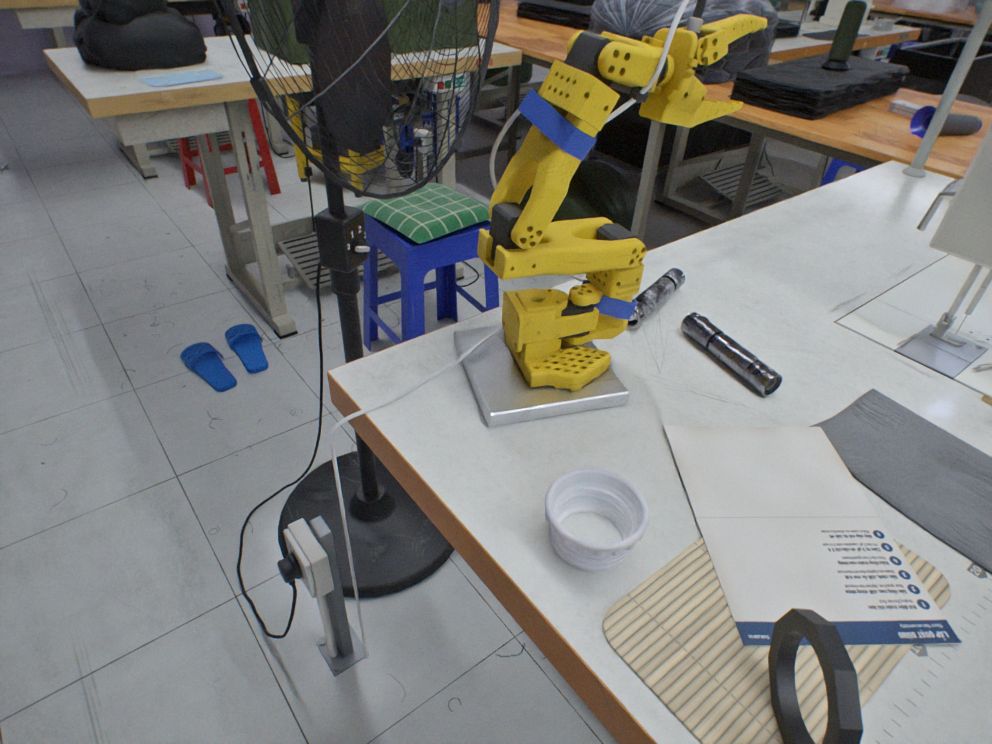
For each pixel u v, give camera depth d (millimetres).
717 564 453
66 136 3359
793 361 667
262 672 1134
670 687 382
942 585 448
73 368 1802
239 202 2773
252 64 552
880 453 555
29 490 1442
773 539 473
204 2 2803
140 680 1114
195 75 1497
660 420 582
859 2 1483
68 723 1053
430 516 525
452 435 554
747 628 413
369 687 1122
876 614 426
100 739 1036
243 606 1236
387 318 2081
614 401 588
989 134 576
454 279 1964
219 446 1580
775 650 375
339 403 621
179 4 2750
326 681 1127
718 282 799
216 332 1975
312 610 1235
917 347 696
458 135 963
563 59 1845
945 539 482
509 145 3041
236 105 1585
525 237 482
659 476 525
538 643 439
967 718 377
